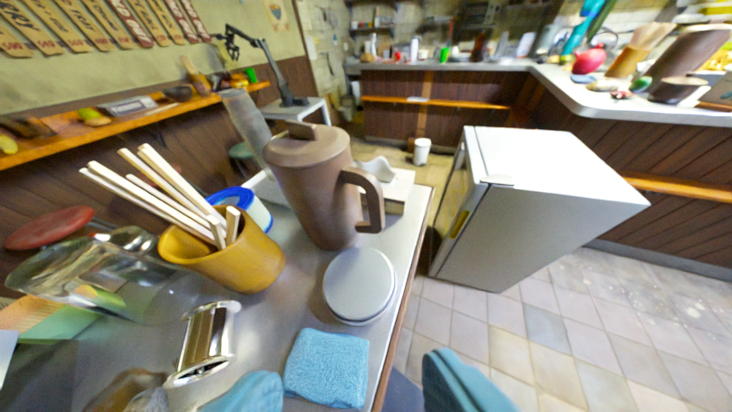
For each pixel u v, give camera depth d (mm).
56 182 1002
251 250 246
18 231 862
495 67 1469
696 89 632
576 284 1113
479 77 1648
